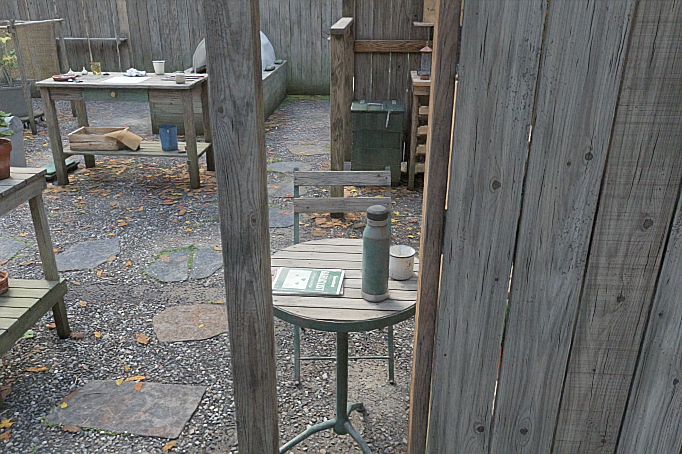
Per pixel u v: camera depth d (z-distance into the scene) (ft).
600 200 3.633
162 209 13.799
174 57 27.504
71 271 10.855
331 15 26.240
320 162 17.460
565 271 3.830
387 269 5.225
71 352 8.472
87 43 27.562
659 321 3.921
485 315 4.005
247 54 3.507
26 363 8.237
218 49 3.508
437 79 3.479
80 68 28.049
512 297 3.935
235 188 3.851
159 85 14.049
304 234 12.470
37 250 11.697
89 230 12.631
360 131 14.810
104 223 13.010
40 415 7.227
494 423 4.358
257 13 3.614
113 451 6.681
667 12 3.183
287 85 27.635
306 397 7.580
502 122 3.483
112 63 27.838
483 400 4.284
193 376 7.970
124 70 27.924
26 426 7.070
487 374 4.192
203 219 13.165
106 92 14.360
